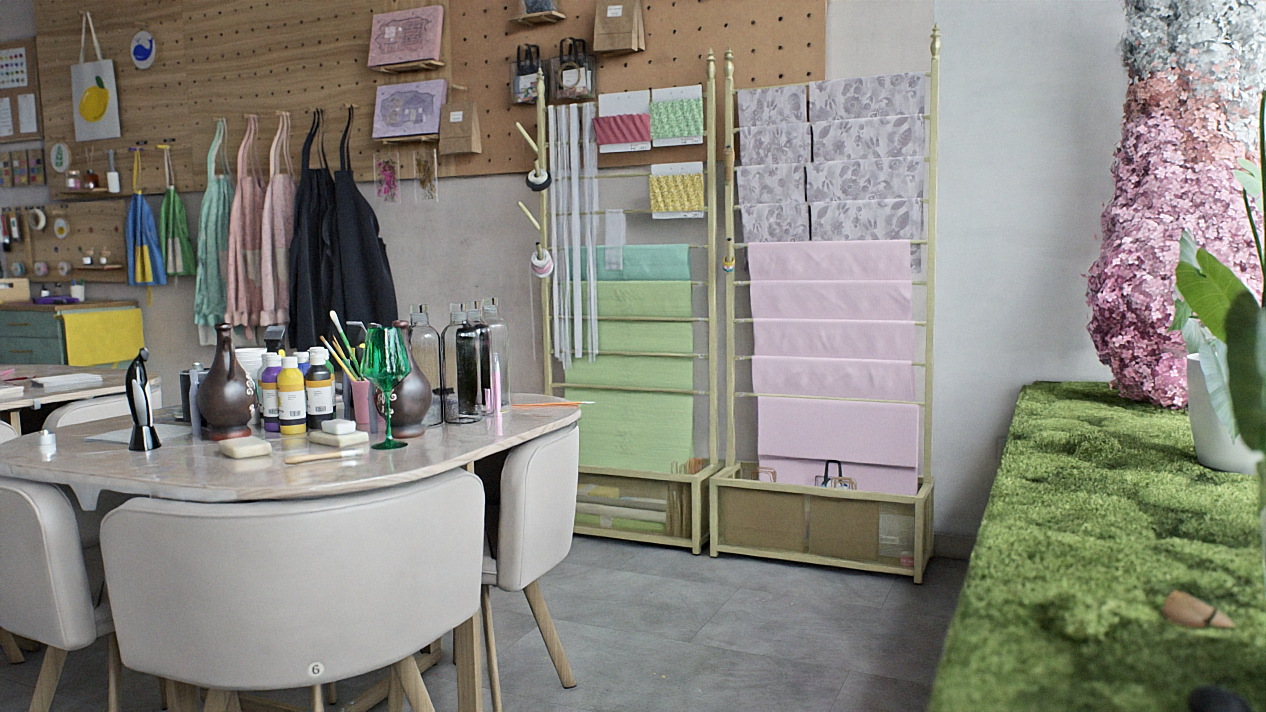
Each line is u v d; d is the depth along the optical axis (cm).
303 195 426.9
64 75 501.5
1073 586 123.9
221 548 148.8
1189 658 101.1
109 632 178.2
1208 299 163.6
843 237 326.1
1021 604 117.1
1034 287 313.0
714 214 343.7
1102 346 261.8
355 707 223.4
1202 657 101.5
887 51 324.7
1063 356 311.6
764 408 343.5
